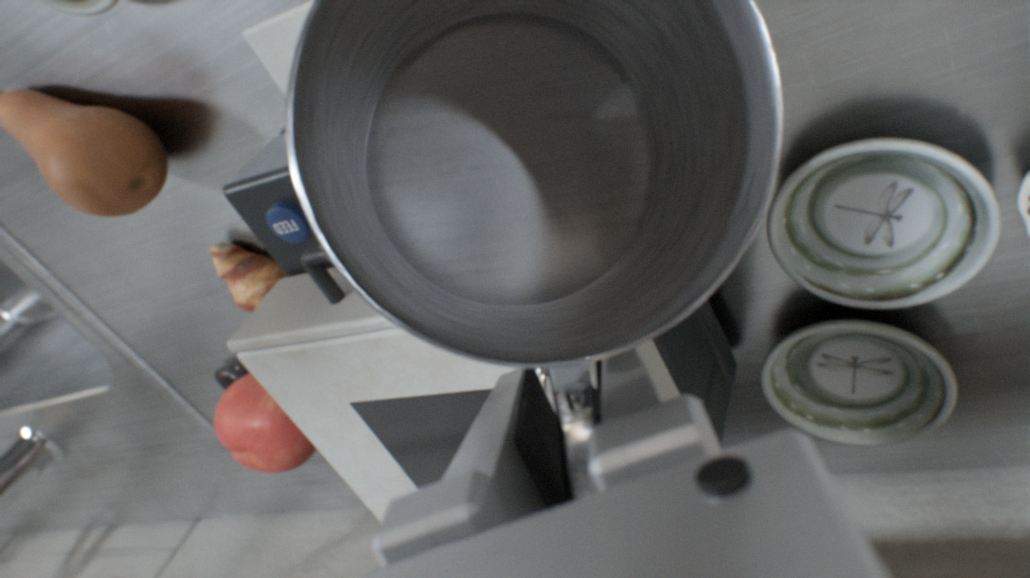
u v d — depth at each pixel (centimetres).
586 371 15.8
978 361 44.3
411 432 40.8
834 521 7.9
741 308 47.1
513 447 14.3
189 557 88.0
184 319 66.8
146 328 69.5
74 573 98.6
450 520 11.2
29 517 109.1
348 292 39.3
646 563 8.5
